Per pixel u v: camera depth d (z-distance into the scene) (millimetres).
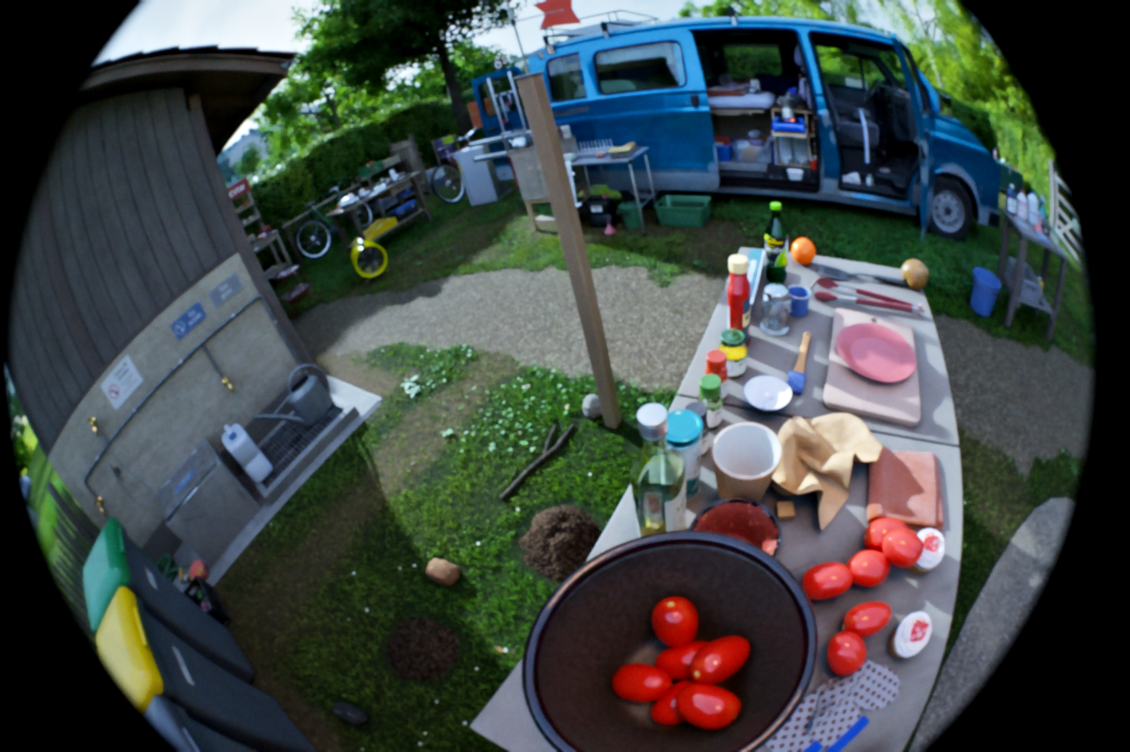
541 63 3605
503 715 405
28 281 589
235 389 2195
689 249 3207
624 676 374
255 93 1961
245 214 5580
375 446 2222
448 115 8819
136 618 494
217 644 985
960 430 1237
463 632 1285
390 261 4833
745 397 711
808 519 527
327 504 1930
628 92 3282
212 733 367
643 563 397
